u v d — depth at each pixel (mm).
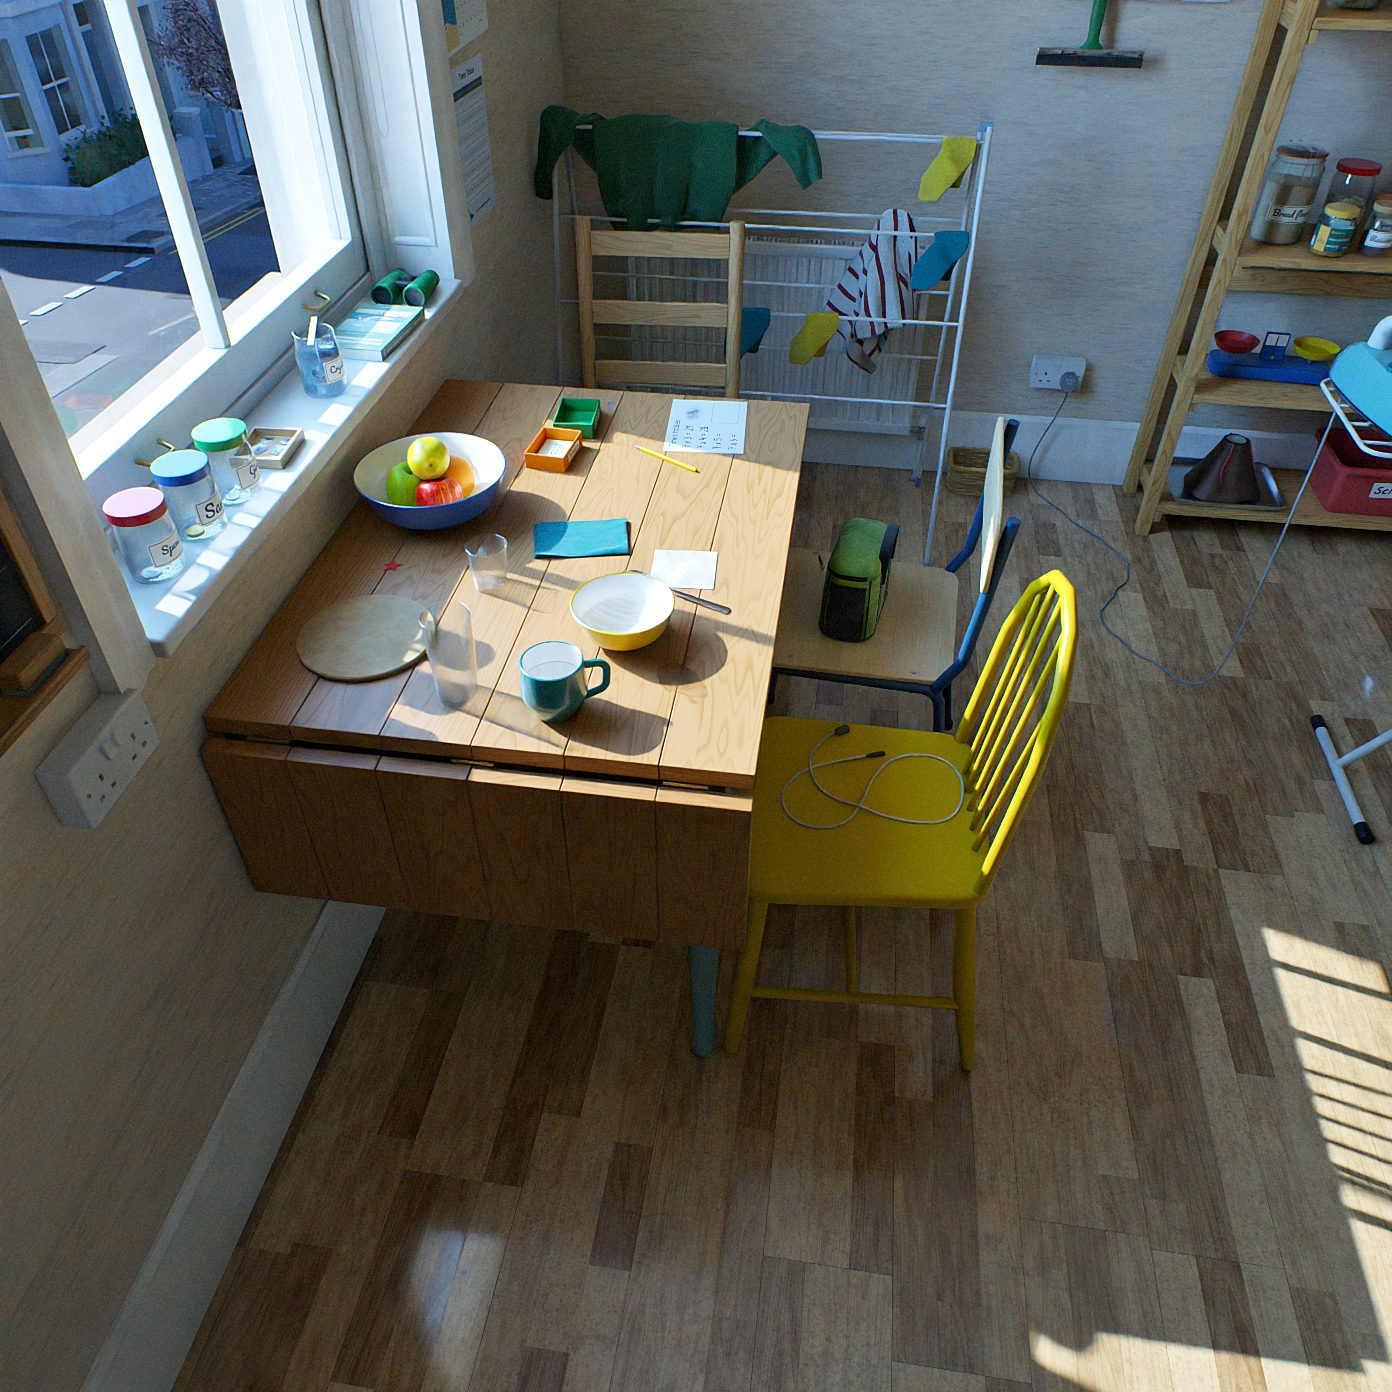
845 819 1751
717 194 2652
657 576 1723
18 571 1108
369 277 2180
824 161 2957
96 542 1212
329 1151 1796
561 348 2889
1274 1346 1579
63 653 1124
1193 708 2623
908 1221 1712
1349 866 2254
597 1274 1652
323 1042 1932
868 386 3259
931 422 3374
